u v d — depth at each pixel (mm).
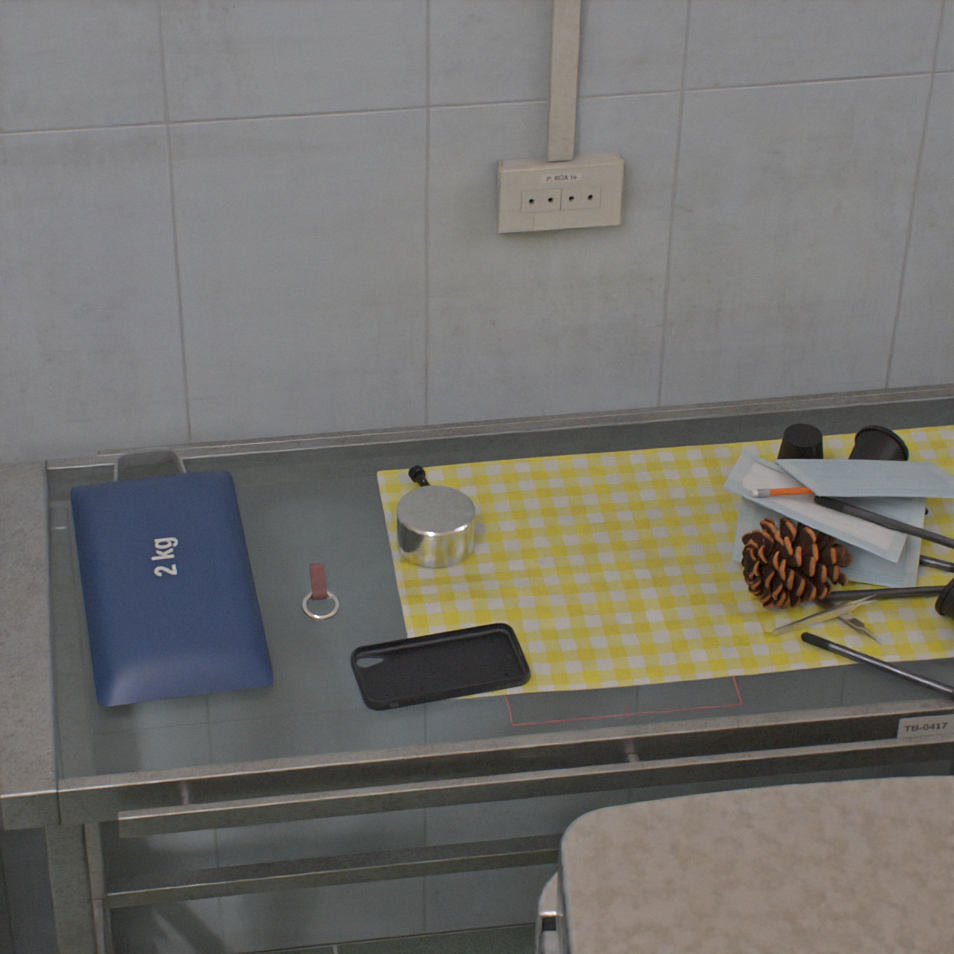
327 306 2687
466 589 2512
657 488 2641
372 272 2668
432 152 2588
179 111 2519
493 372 2770
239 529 2560
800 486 2544
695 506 2620
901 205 2710
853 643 2468
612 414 2763
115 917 3214
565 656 2448
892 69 2605
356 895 3252
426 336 2729
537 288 2710
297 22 2477
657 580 2530
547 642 2462
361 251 2650
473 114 2568
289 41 2489
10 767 2332
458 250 2666
